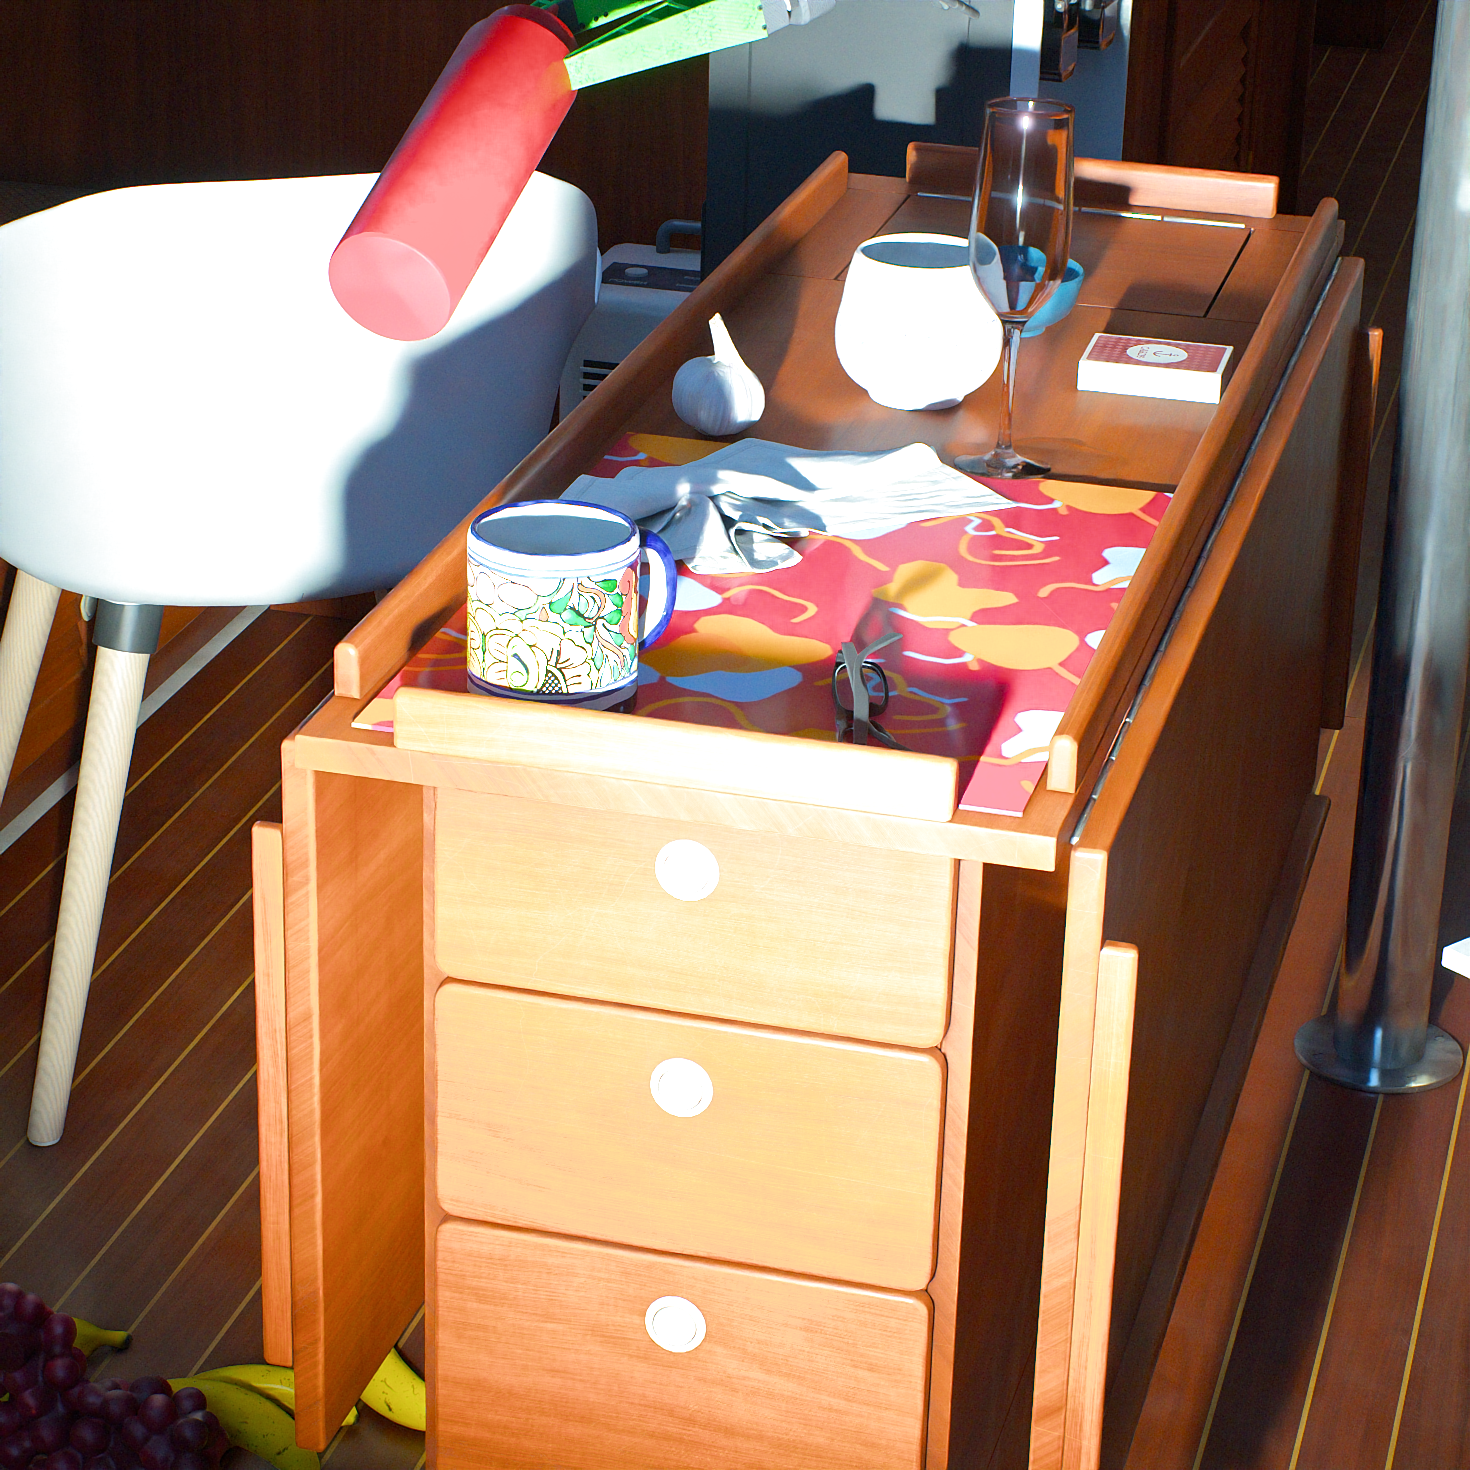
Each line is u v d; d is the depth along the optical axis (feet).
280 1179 6.584
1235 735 7.598
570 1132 6.439
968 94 10.197
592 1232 6.503
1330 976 10.874
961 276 7.613
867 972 6.175
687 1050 6.319
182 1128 9.875
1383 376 16.130
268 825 6.338
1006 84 10.151
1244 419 7.651
